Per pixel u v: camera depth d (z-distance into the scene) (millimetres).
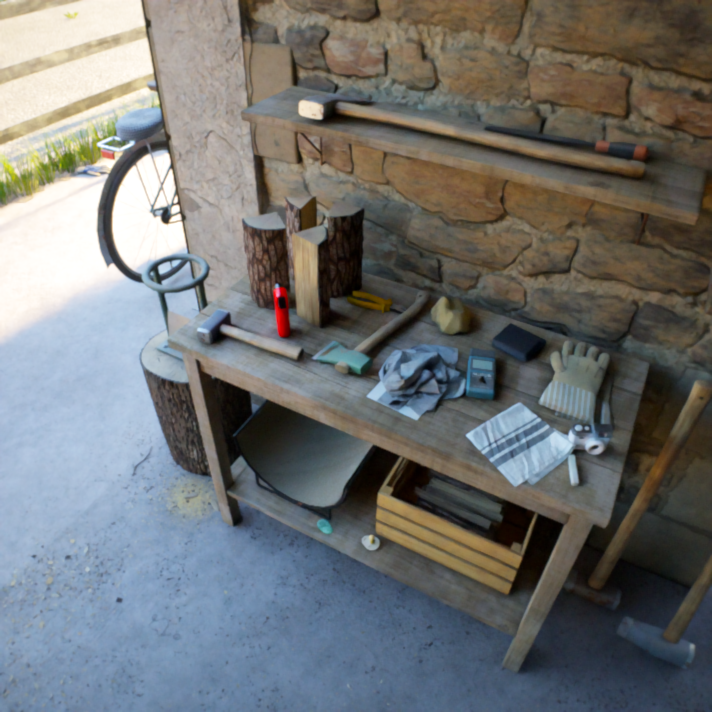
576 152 1090
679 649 1593
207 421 1623
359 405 1285
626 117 1157
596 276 1379
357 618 1735
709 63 1021
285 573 1841
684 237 1225
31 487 2063
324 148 1532
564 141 1180
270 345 1393
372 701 1561
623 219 1271
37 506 2004
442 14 1207
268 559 1876
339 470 1844
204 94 1608
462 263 1546
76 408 2356
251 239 1420
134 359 2583
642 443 1586
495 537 1685
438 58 1269
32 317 2800
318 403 1294
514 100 1244
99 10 8219
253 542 1920
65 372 2514
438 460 1255
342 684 1593
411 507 1551
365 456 1697
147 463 2156
